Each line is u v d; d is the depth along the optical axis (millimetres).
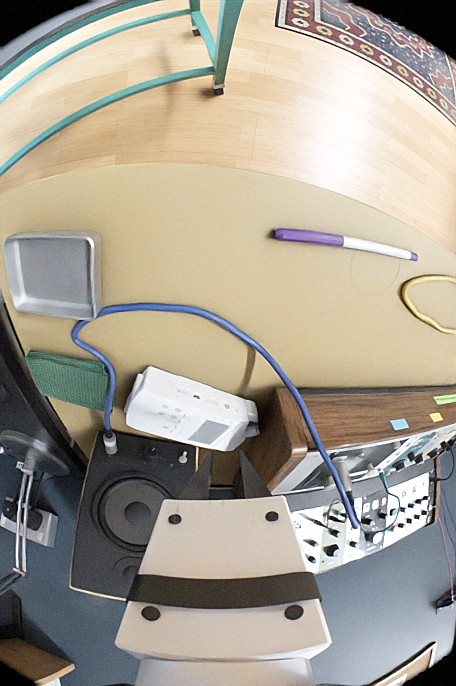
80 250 145
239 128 541
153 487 256
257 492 133
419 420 227
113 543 185
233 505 100
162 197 132
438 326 204
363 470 277
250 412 255
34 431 305
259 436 290
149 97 428
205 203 137
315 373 250
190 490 139
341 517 290
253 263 168
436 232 729
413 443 243
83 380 226
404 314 200
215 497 499
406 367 256
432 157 472
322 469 242
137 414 227
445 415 235
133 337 207
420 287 178
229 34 117
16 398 248
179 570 60
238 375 245
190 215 142
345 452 215
